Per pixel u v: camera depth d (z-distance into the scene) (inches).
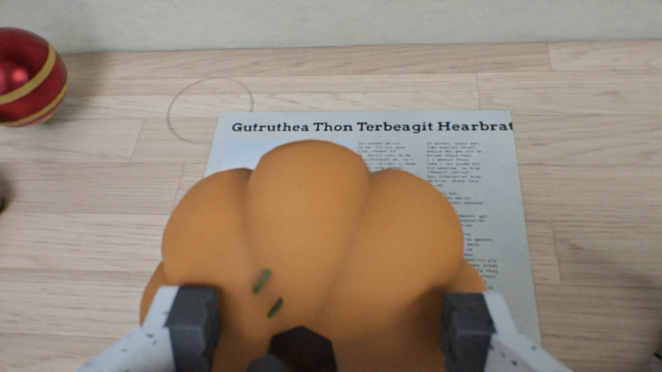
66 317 13.11
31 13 17.46
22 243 14.43
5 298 13.57
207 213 6.15
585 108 14.98
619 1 15.38
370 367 5.95
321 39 17.40
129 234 14.24
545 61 16.09
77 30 17.90
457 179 14.11
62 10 17.25
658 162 13.80
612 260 12.49
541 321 11.89
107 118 16.65
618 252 12.58
